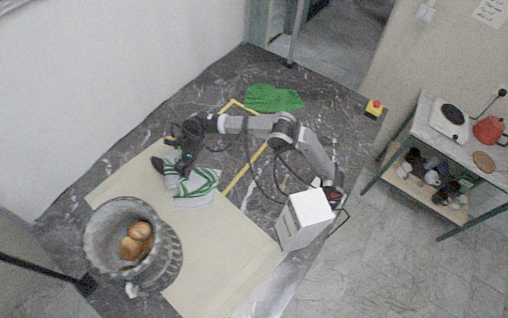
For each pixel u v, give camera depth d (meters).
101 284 0.757
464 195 1.481
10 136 0.642
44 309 1.397
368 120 1.182
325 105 1.223
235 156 1.049
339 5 3.790
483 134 1.225
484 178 1.146
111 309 0.716
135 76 0.974
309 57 2.898
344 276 1.610
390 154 1.801
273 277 0.797
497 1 0.950
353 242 1.741
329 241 1.747
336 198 0.830
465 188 1.572
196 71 1.284
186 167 0.848
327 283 1.587
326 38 3.162
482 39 1.093
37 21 0.553
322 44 3.073
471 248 1.685
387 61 1.543
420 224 1.808
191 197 0.939
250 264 0.817
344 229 1.796
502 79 1.143
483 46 1.110
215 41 1.285
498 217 1.675
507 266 1.594
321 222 0.642
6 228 1.118
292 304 1.515
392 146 1.843
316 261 1.670
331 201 0.875
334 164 0.830
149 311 0.723
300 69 1.368
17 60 0.562
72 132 0.845
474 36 1.109
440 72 1.355
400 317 1.441
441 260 1.643
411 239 1.743
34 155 0.745
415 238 1.747
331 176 0.780
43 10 0.550
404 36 1.361
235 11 1.278
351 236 1.766
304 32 3.213
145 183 0.967
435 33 1.231
